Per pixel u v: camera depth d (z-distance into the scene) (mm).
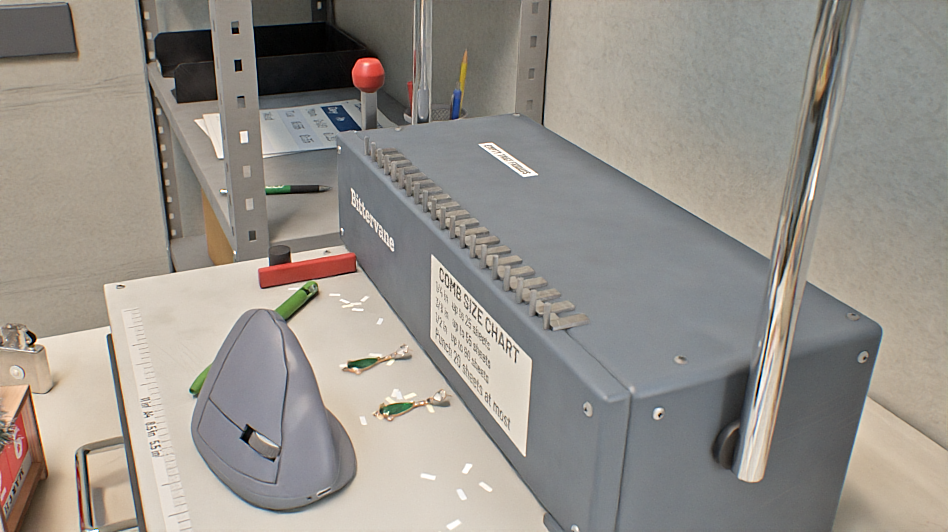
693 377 403
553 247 520
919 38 595
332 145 1297
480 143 689
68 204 1919
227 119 922
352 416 534
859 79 645
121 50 1839
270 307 653
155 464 491
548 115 1072
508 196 591
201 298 663
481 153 668
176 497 468
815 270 713
